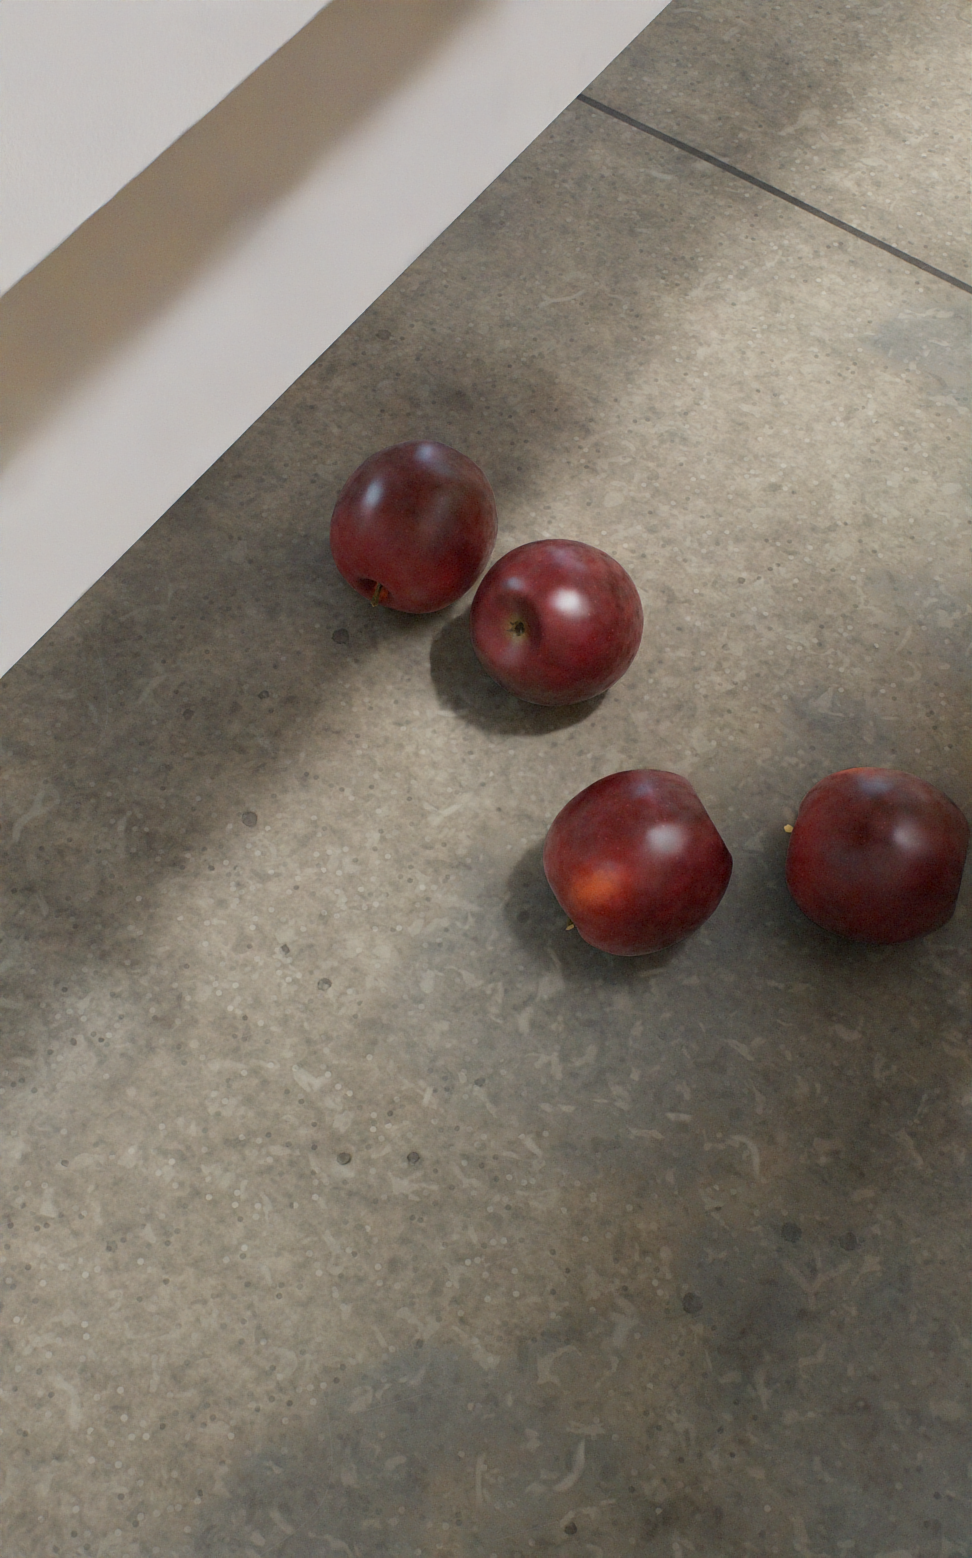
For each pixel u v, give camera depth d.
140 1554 0.735
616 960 0.858
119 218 0.142
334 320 0.180
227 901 0.864
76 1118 0.814
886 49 1.140
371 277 0.182
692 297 1.043
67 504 0.158
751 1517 0.750
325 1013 0.841
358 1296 0.784
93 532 0.163
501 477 0.981
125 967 0.847
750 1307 0.788
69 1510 0.741
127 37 0.115
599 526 0.969
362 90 0.162
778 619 0.947
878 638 0.944
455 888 0.872
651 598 0.950
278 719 0.909
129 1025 0.835
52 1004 0.838
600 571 0.868
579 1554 0.741
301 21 0.129
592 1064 0.835
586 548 0.878
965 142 1.107
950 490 0.989
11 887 0.863
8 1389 0.761
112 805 0.885
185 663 0.922
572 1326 0.782
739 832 0.891
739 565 0.961
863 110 1.115
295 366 0.178
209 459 0.174
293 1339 0.775
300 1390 0.765
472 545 0.895
